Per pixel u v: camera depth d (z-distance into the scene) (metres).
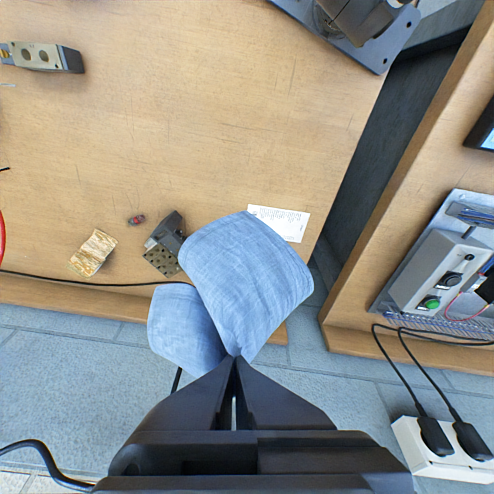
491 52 0.296
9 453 0.321
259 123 0.354
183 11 0.290
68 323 0.500
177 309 0.150
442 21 0.407
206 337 0.136
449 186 0.390
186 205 0.435
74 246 0.502
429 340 0.599
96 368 0.433
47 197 0.442
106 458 0.333
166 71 0.325
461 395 0.511
